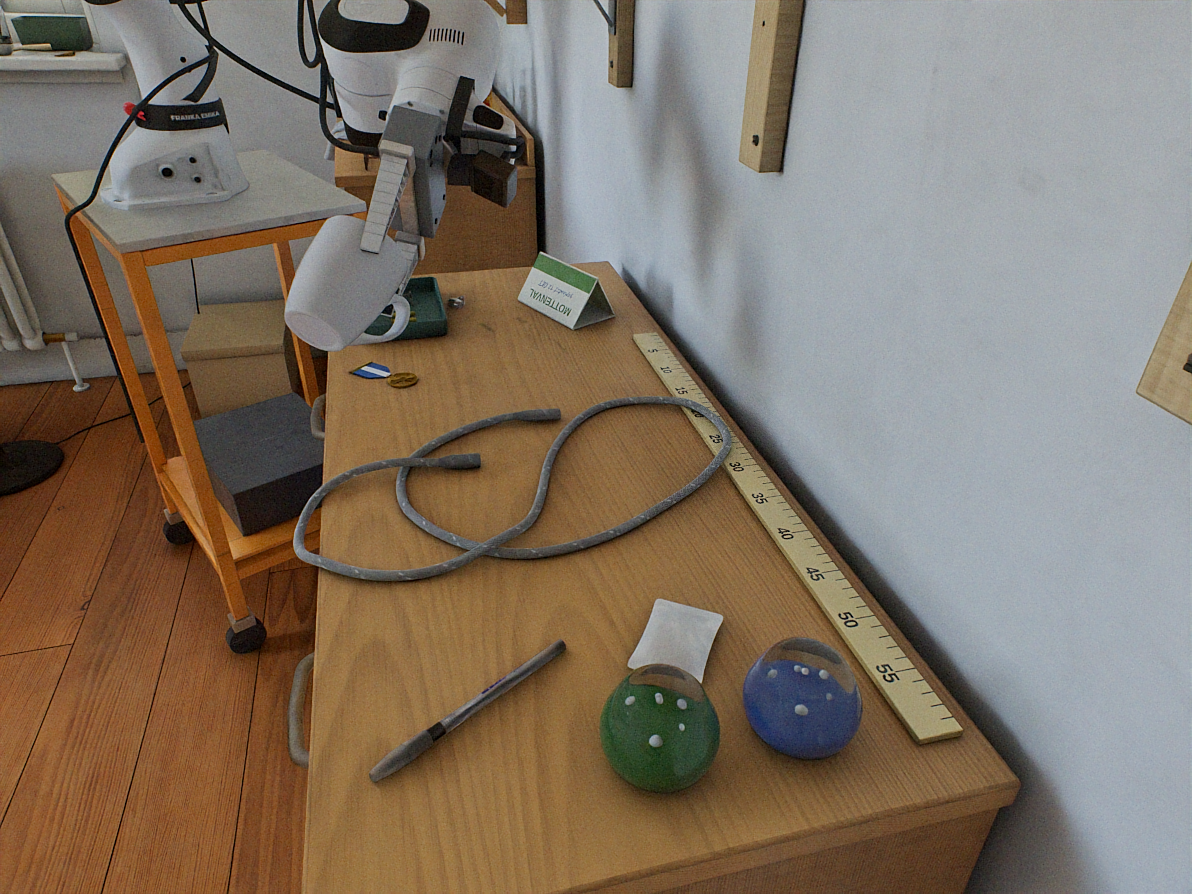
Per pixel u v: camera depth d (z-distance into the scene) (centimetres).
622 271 122.8
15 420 235.8
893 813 46.0
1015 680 50.2
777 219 72.4
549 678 53.6
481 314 104.2
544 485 70.9
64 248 238.7
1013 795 48.1
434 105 79.6
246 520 156.1
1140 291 38.6
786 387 74.7
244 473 158.0
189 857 126.9
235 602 154.6
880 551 62.9
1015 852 52.4
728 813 45.6
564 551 63.8
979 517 51.3
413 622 57.8
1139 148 37.9
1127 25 37.8
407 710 51.3
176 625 168.1
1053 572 46.0
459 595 60.1
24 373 252.3
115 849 128.1
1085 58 40.1
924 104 51.7
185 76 128.7
